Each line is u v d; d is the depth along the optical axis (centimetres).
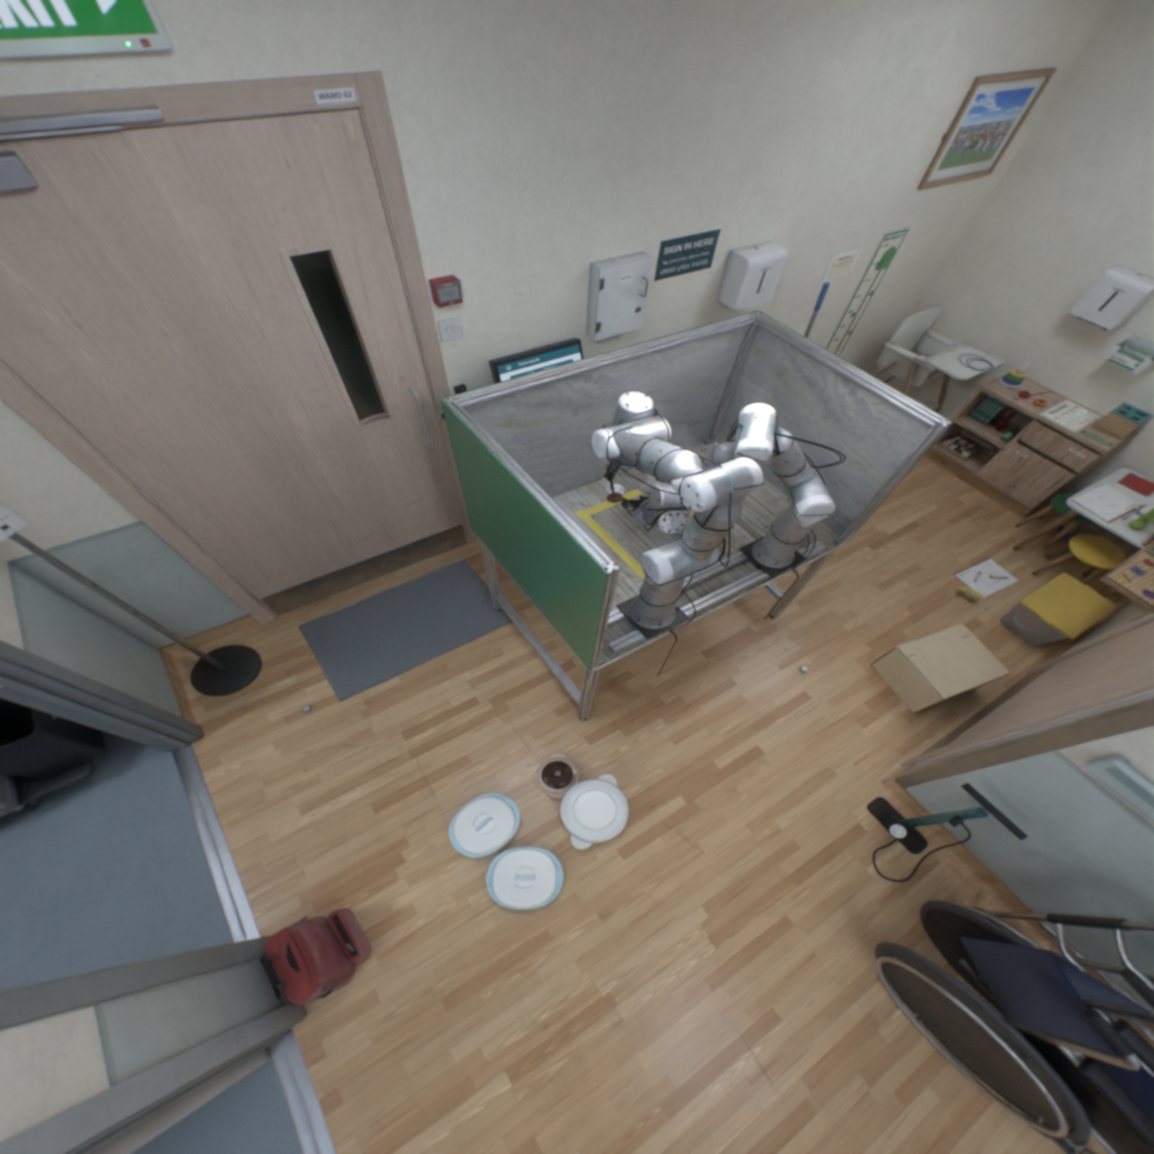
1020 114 258.1
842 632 287.3
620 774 237.5
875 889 215.4
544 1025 185.7
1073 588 284.1
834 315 315.4
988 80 229.7
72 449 163.2
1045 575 317.9
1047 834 179.0
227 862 210.1
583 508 229.2
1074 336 301.0
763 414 154.2
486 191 165.6
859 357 371.8
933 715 261.3
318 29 120.9
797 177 221.7
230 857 211.2
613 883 212.3
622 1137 170.4
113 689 192.9
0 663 152.2
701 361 209.0
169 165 126.1
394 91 136.0
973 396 329.0
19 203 118.9
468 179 160.4
